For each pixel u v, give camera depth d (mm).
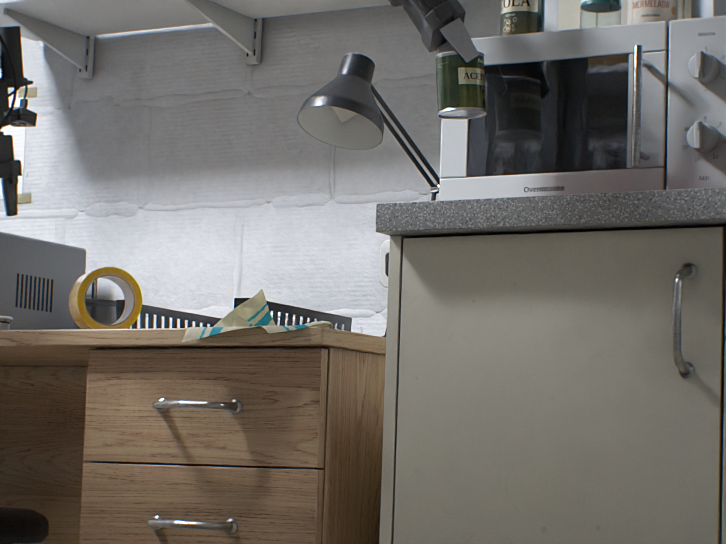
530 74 2750
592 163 2688
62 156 3692
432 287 2627
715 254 2435
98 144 3653
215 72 3539
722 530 2391
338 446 2714
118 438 2836
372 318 3320
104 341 2843
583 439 2495
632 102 2660
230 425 2743
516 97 2757
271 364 2720
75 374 3414
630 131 2657
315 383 2682
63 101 3706
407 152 3104
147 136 3597
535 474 2522
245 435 2729
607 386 2487
